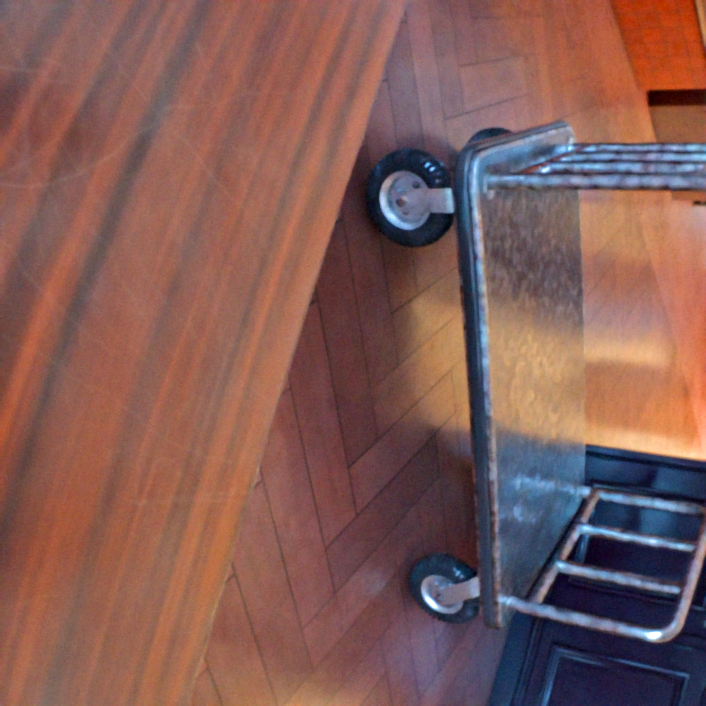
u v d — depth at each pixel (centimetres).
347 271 148.3
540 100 234.2
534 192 152.9
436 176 139.1
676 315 503.1
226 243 13.1
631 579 162.8
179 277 12.2
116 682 11.6
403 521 177.9
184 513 12.7
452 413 195.2
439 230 143.1
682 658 221.2
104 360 11.0
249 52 13.0
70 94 9.9
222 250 13.0
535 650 248.3
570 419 189.6
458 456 201.1
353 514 158.4
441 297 183.8
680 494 240.9
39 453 10.1
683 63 329.2
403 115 161.2
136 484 11.8
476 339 137.4
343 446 152.7
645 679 224.8
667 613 229.8
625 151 147.9
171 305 12.1
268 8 13.3
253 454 14.2
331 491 150.5
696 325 607.0
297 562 142.6
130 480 11.6
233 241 13.2
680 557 234.8
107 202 10.8
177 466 12.5
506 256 142.1
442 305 184.7
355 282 151.0
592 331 306.4
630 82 344.8
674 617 147.2
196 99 12.1
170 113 11.6
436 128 174.6
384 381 164.2
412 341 173.3
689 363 585.8
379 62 16.7
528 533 170.1
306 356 139.4
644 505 192.4
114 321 11.1
